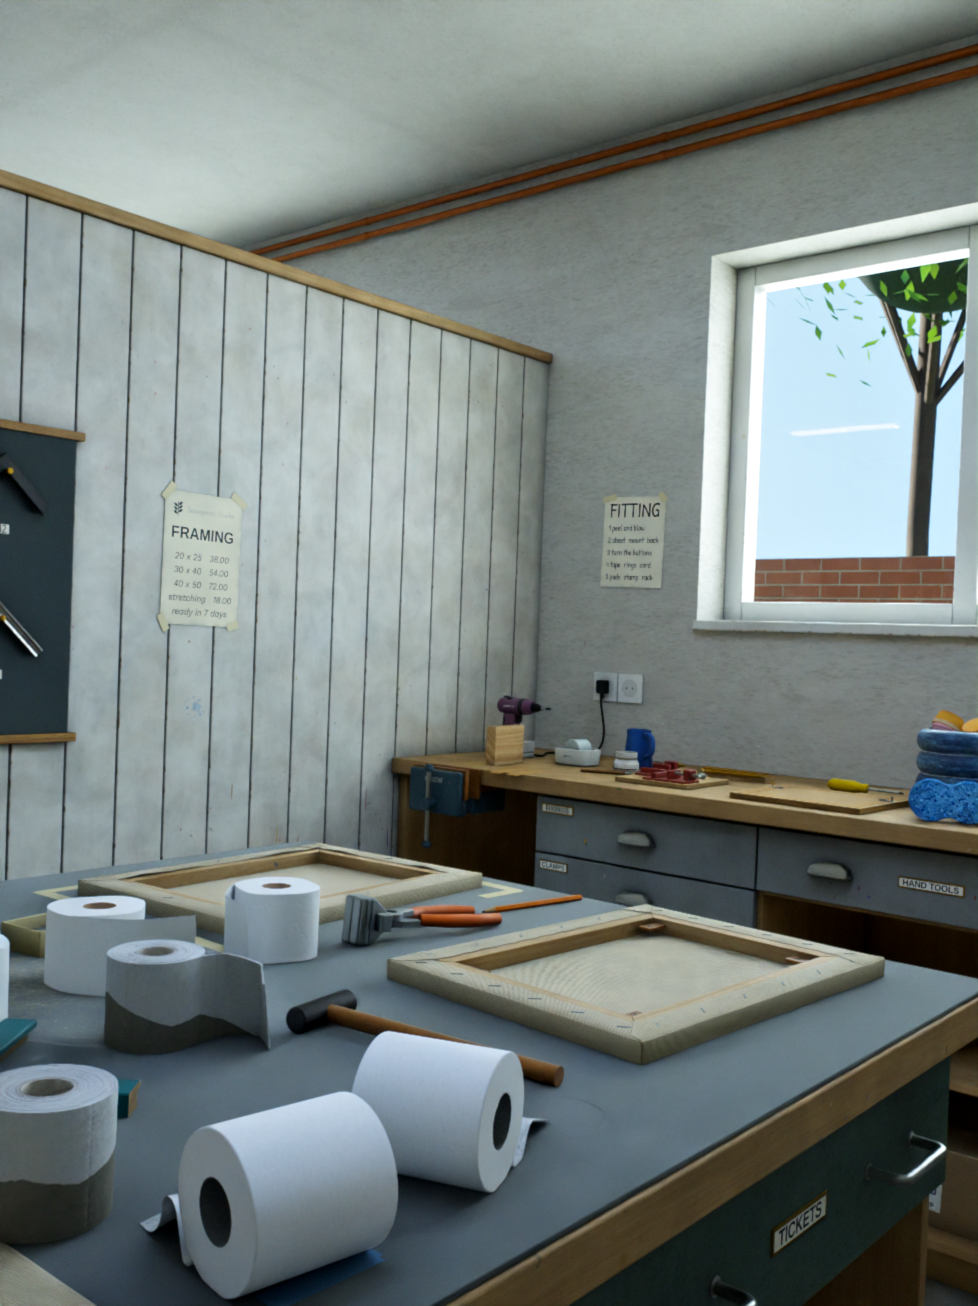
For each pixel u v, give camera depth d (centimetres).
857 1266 125.8
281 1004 105.3
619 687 349.2
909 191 296.4
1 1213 62.9
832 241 316.7
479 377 344.0
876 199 301.8
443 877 154.0
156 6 287.9
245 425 282.3
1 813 240.7
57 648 246.6
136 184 404.3
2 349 237.0
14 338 238.8
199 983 94.4
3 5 290.1
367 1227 60.7
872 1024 106.0
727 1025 101.8
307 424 296.6
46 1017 99.4
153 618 265.5
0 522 236.3
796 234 315.8
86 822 255.1
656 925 135.0
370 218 414.4
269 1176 57.7
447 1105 69.3
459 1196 70.3
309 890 120.0
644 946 129.3
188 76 323.7
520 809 361.0
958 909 229.2
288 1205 57.6
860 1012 109.4
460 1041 92.6
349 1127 61.8
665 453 341.1
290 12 288.3
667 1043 95.7
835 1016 107.9
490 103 333.1
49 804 248.5
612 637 352.1
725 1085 89.8
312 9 286.5
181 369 268.4
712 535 338.3
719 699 329.0
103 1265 61.2
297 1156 59.1
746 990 108.4
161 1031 92.0
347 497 307.5
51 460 243.9
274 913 117.7
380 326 313.9
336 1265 62.0
